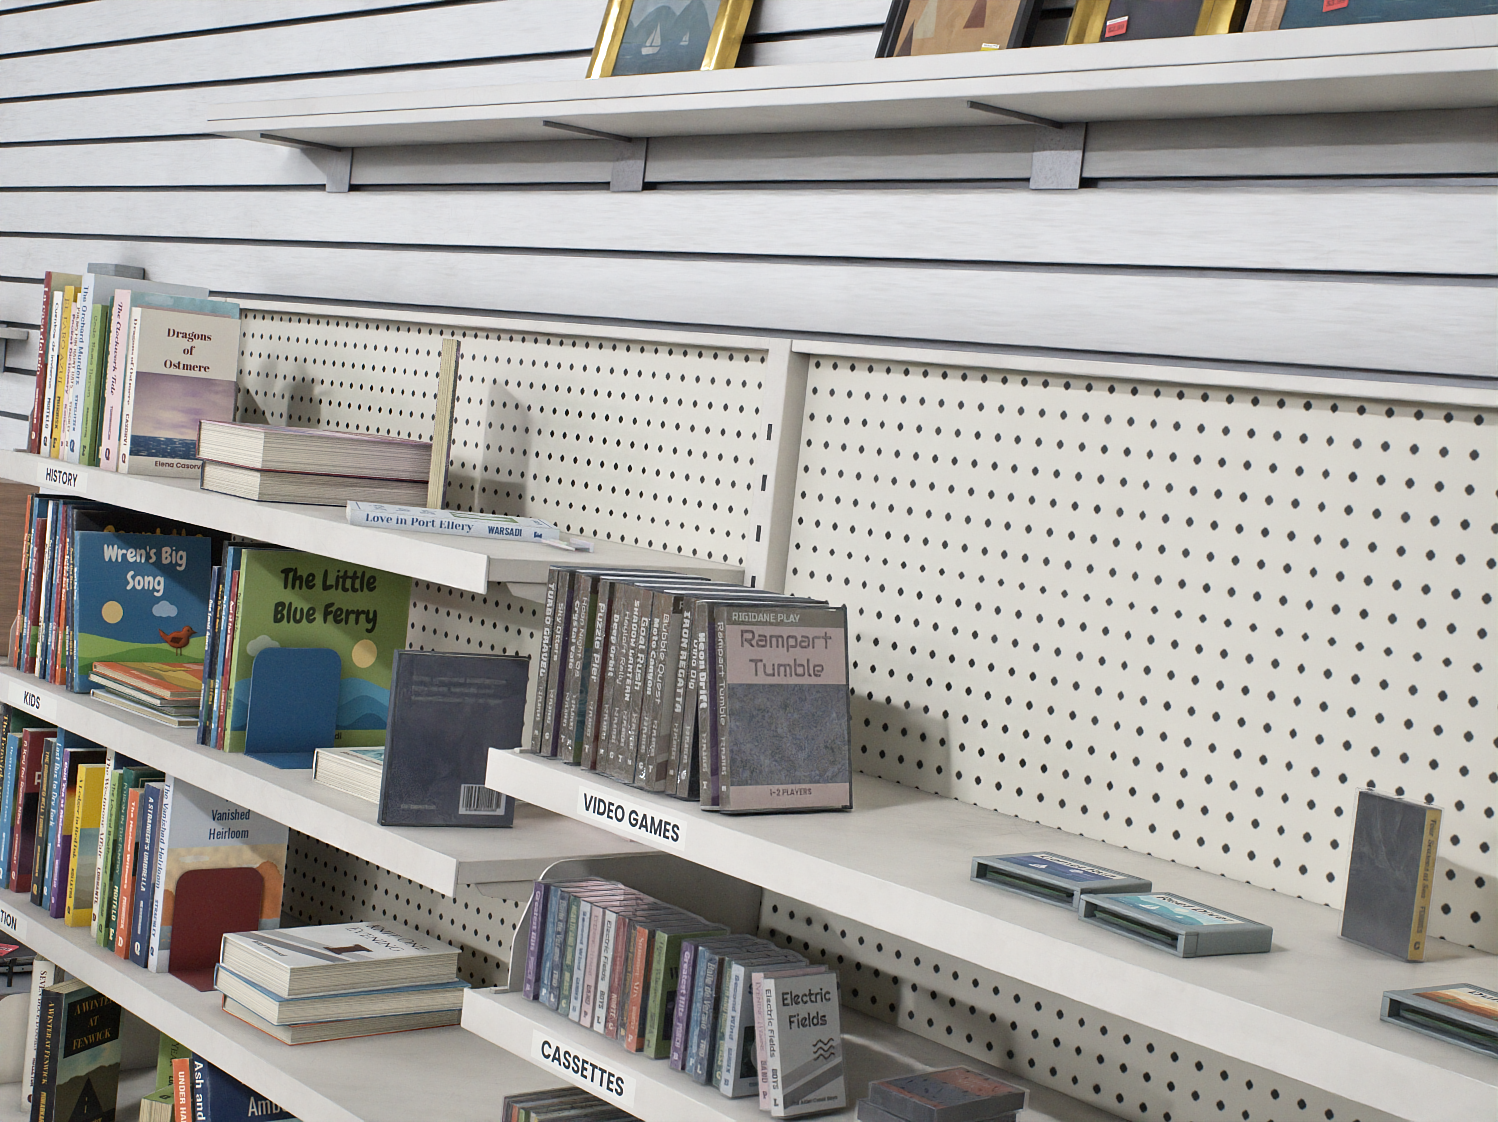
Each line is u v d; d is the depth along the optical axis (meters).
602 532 2.496
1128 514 1.924
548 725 2.042
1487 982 1.547
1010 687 2.020
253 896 2.705
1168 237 1.961
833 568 2.205
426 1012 2.517
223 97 3.327
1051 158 2.065
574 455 2.542
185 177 3.412
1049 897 1.655
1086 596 1.956
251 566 2.519
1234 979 1.473
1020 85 1.908
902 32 2.154
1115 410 1.939
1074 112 1.984
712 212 2.443
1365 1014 1.417
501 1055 2.465
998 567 2.037
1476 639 1.667
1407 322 1.775
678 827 1.842
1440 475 1.695
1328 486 1.771
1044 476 1.999
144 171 3.521
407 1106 2.262
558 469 2.565
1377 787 1.726
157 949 2.639
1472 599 1.671
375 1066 2.379
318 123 2.822
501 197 2.757
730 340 2.299
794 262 2.357
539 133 2.615
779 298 2.353
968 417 2.073
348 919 2.879
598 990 1.980
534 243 2.699
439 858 2.114
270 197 3.206
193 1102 2.552
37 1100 2.825
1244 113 1.885
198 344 2.777
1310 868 1.770
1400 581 1.718
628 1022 1.935
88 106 3.689
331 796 2.340
